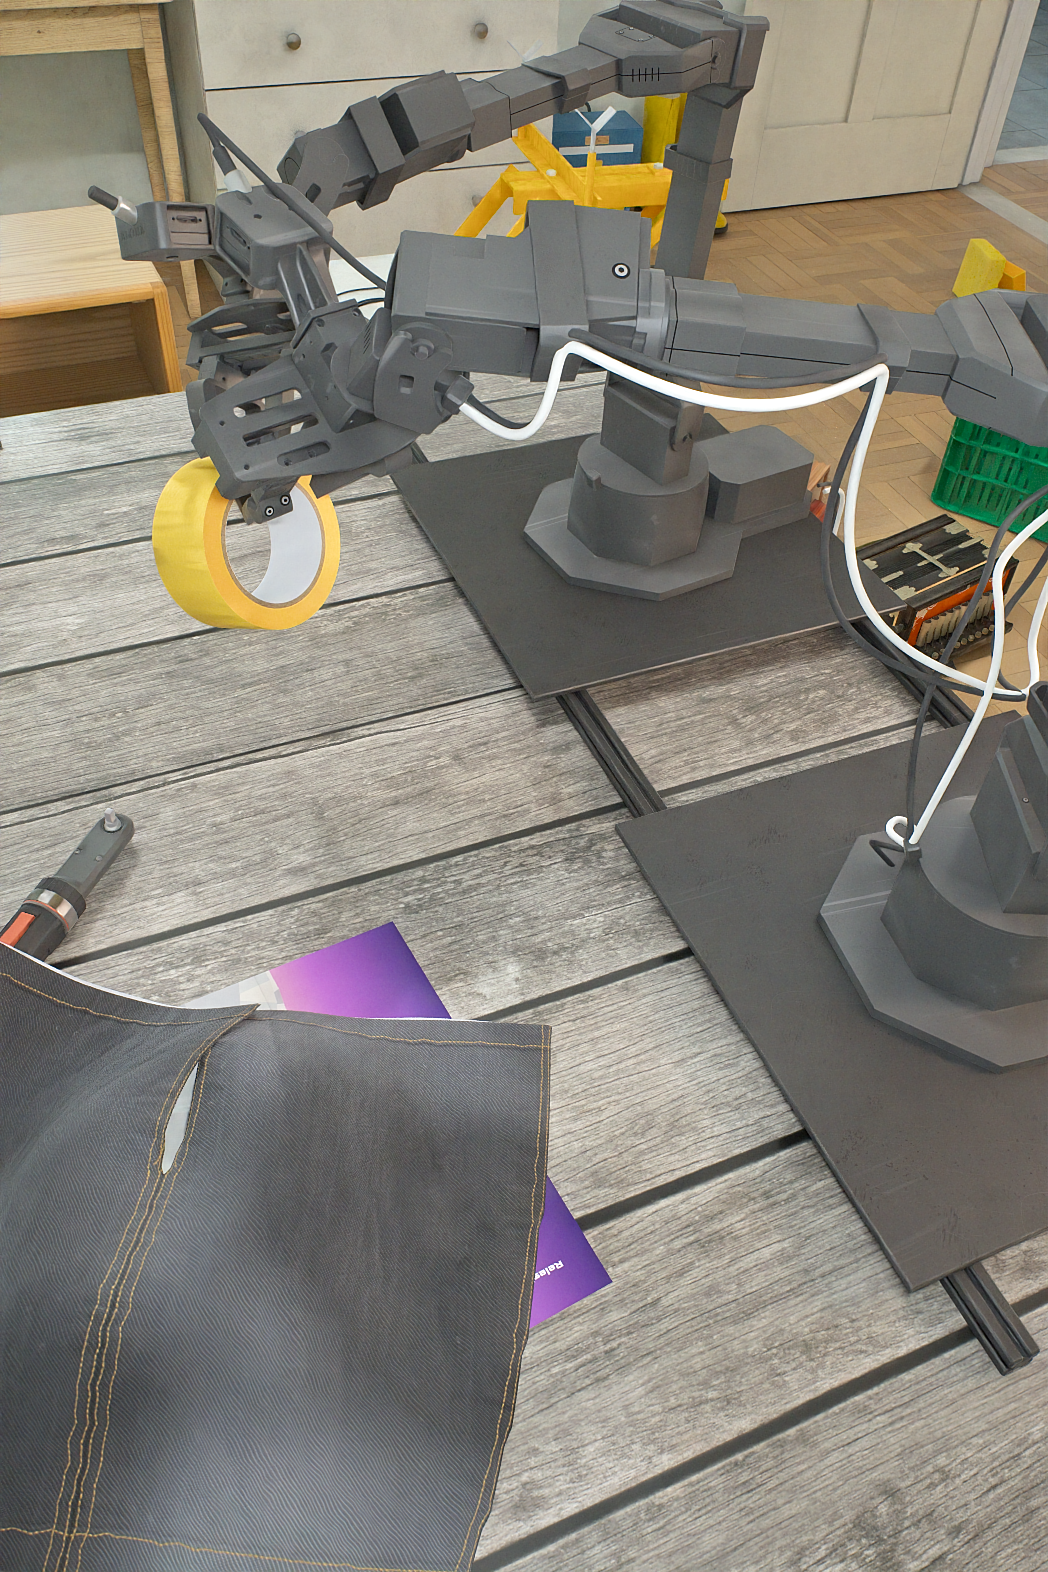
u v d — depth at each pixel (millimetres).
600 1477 641
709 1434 658
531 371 565
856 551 2305
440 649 1114
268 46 2819
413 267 539
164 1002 834
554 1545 618
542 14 2991
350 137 778
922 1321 706
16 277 1827
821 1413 668
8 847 925
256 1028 778
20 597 1139
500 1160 760
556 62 852
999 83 3982
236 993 841
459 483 1264
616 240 549
